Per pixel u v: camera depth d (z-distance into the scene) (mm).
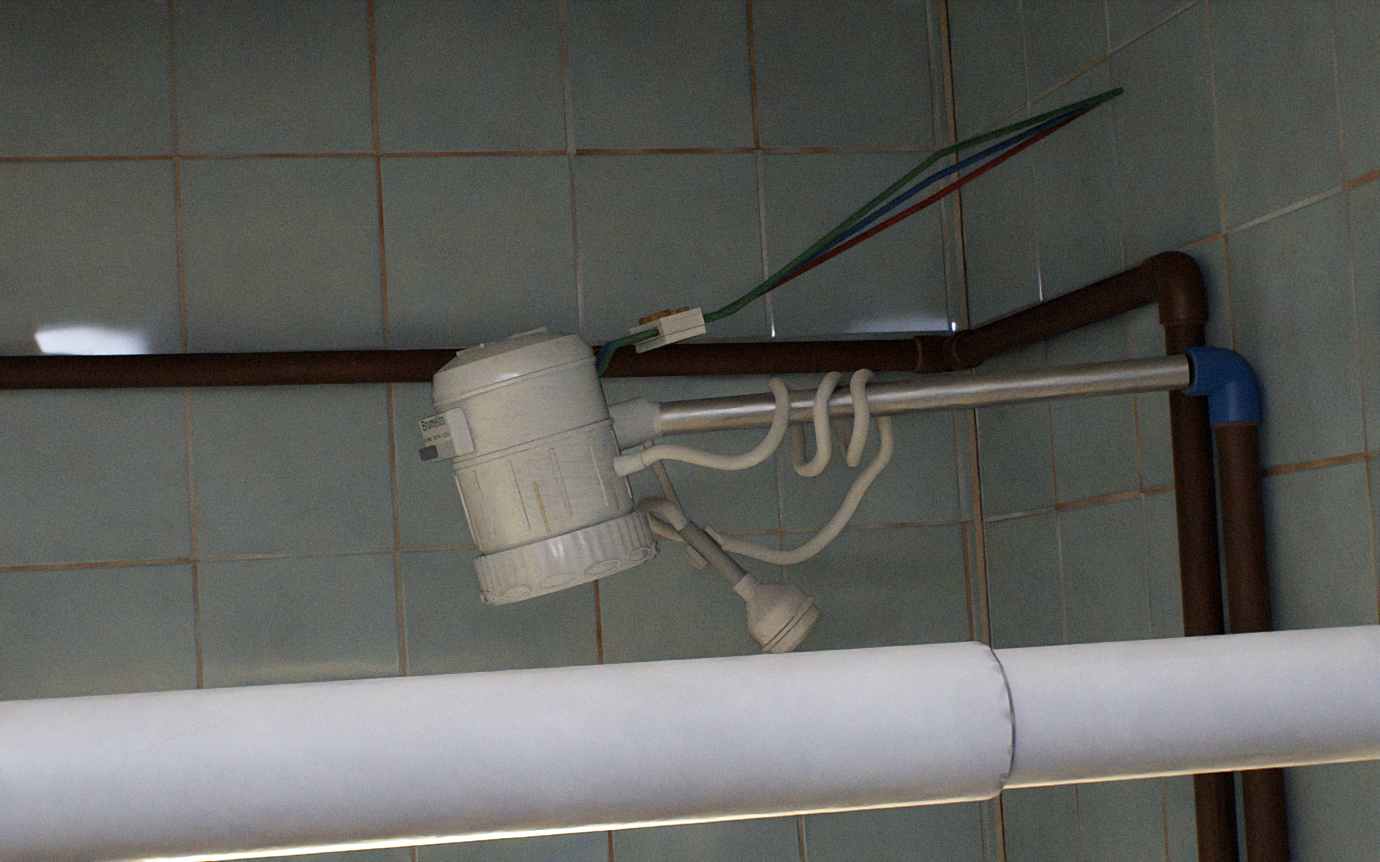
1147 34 1633
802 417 1485
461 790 358
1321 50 1409
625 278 1928
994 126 1909
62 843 347
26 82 1834
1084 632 1778
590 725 363
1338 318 1401
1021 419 1880
